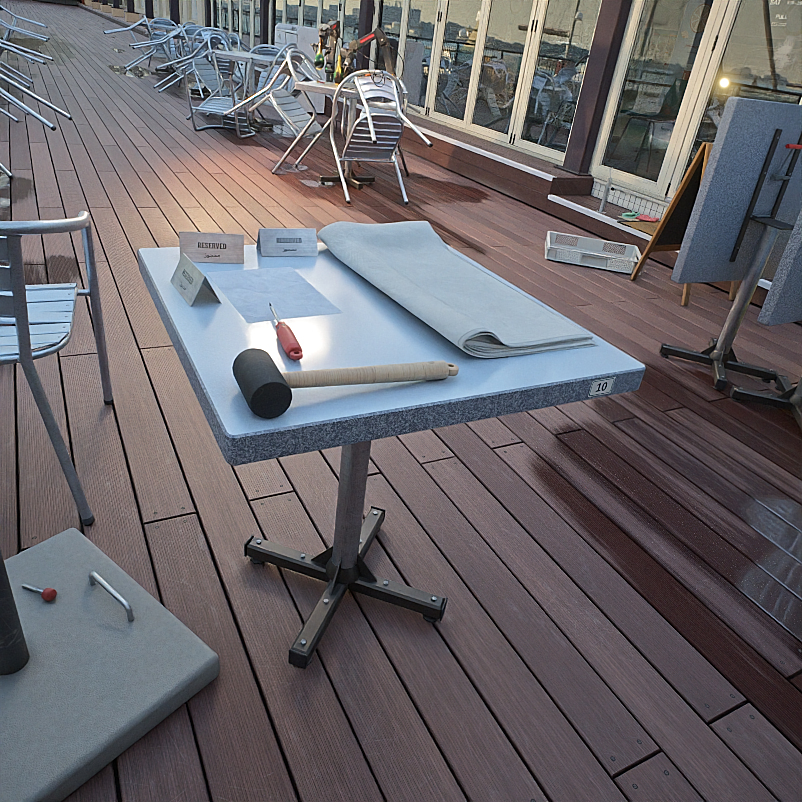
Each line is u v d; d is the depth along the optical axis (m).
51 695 1.137
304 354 0.945
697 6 6.576
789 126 2.463
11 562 1.384
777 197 2.622
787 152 2.526
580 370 1.012
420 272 1.303
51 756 1.048
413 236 1.437
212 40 6.978
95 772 1.081
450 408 0.886
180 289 1.085
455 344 0.988
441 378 0.917
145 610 1.318
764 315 2.301
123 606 1.278
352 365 0.933
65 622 1.271
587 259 4.053
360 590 1.480
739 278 2.771
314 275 1.241
